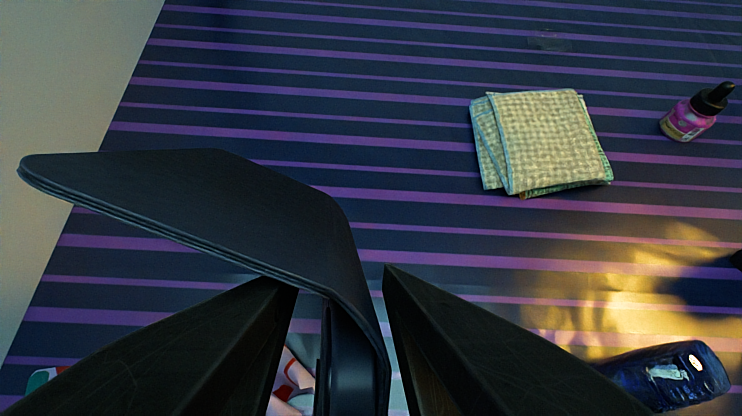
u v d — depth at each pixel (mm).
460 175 477
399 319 101
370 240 430
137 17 529
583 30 623
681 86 575
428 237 435
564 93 505
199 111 501
